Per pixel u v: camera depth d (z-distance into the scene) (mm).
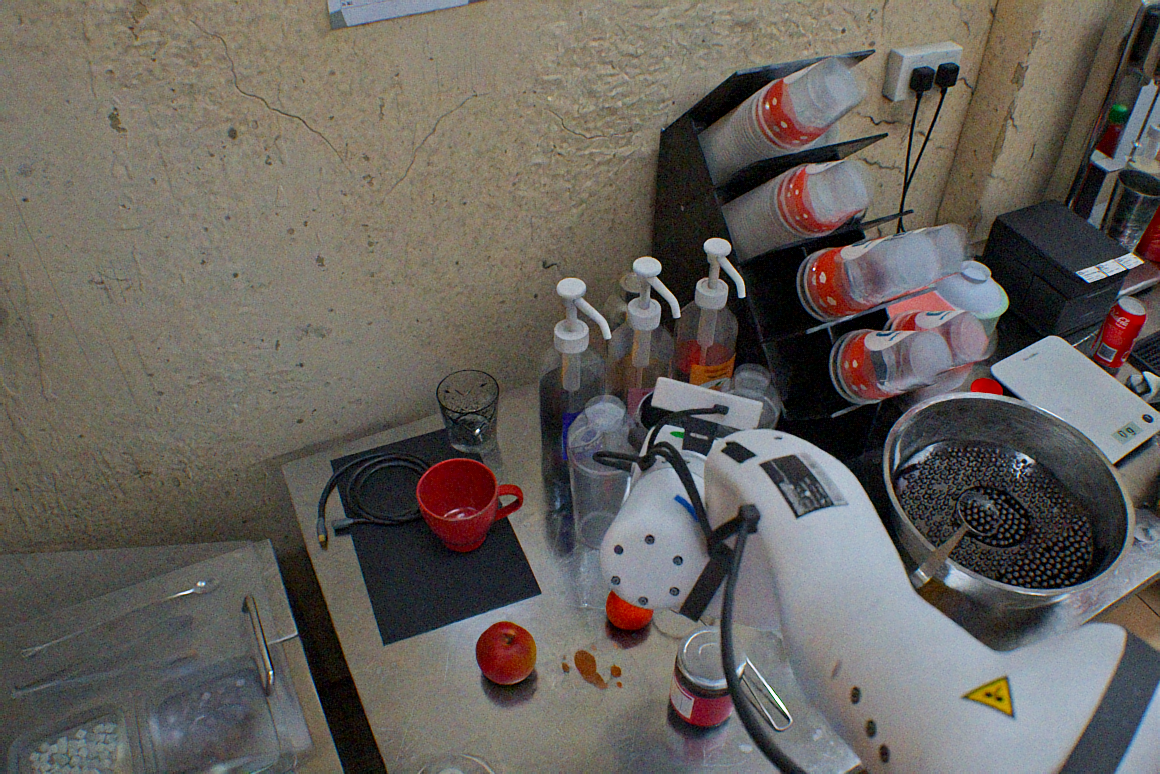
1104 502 1110
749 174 1150
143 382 1145
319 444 1376
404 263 1235
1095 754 334
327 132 1051
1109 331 1387
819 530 492
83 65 857
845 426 1277
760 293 1307
